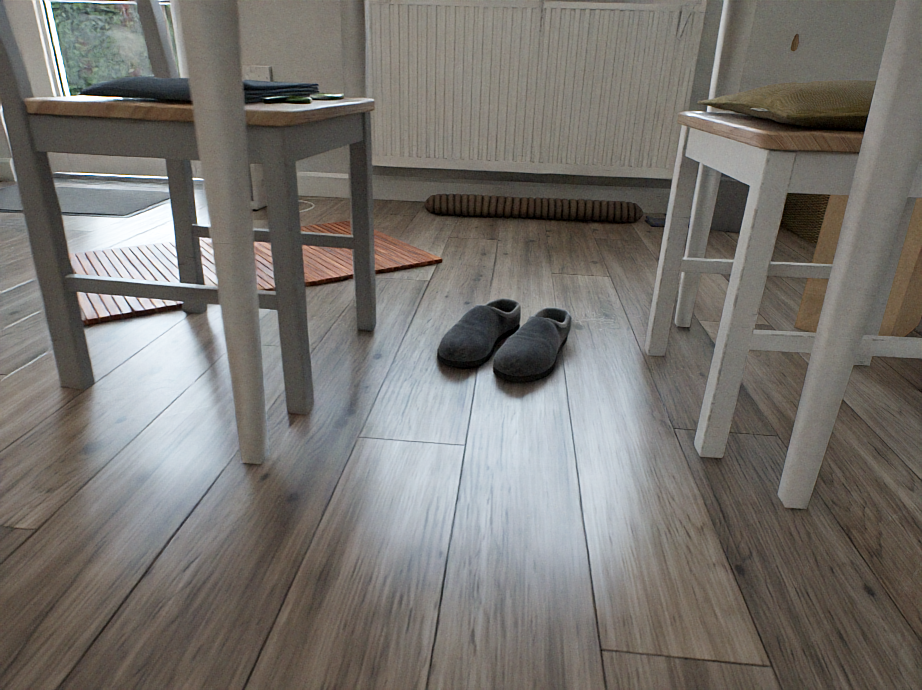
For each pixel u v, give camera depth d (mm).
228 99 657
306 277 1562
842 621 635
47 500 769
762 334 826
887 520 783
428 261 1730
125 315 1310
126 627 601
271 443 899
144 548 699
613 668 576
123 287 943
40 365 1103
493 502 792
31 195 896
